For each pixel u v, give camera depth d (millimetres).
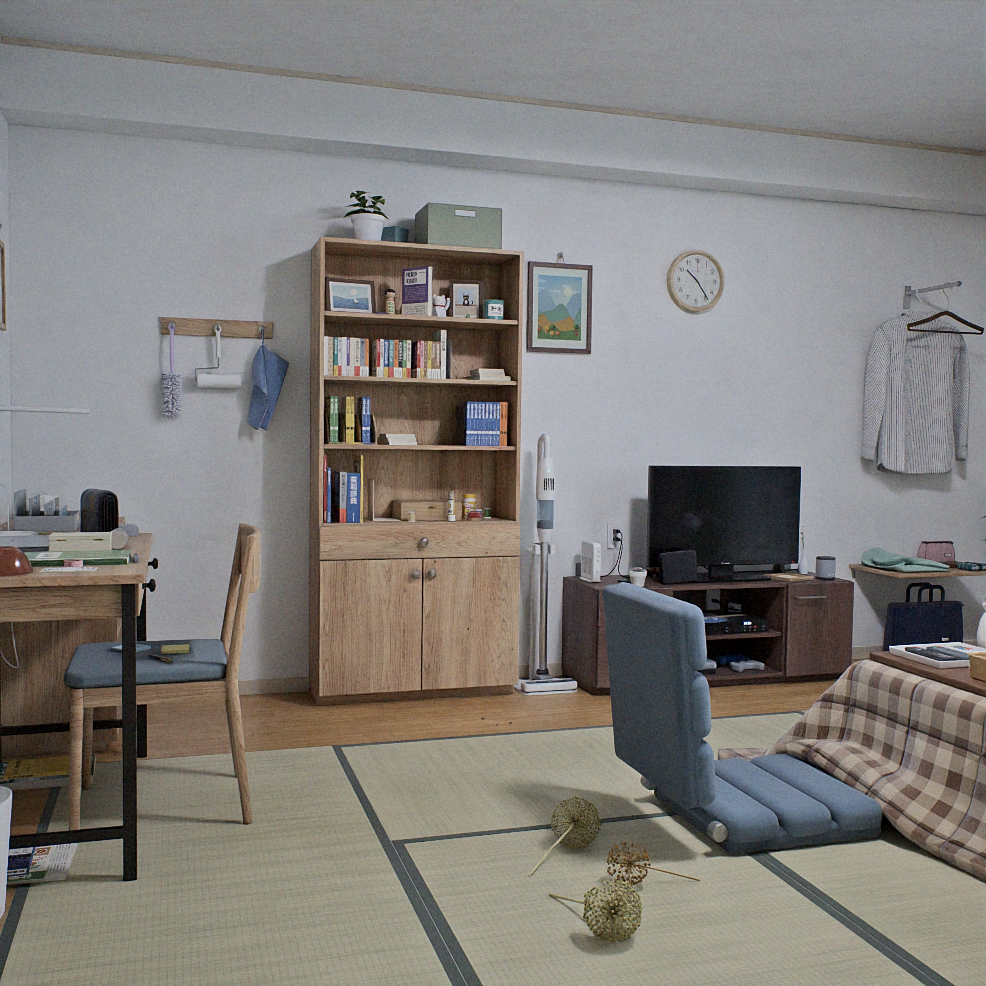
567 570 4506
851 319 4862
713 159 4386
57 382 3859
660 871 2499
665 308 4576
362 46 3600
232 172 4003
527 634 4467
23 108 3595
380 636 3968
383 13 3315
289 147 4019
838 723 3108
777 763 3010
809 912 2294
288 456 4125
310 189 4094
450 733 3630
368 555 3937
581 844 2596
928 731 2771
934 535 5069
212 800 2936
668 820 2833
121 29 3479
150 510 3981
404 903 2309
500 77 3892
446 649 4049
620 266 4502
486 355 4334
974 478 5121
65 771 3065
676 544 4390
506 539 4098
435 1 3217
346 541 3909
